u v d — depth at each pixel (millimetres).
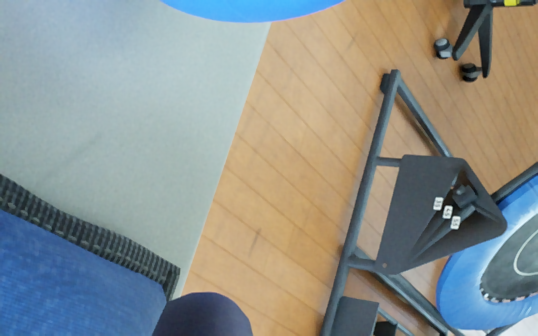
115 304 214
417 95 2481
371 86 2203
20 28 211
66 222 212
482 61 2751
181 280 276
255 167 1745
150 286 239
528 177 1961
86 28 231
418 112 2390
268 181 1793
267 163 1784
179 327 86
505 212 1976
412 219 2020
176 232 272
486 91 3046
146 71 254
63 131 226
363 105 2169
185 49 269
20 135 213
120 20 242
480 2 2617
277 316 1865
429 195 2027
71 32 226
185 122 272
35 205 203
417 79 2472
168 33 261
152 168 259
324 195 2018
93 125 236
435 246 1959
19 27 211
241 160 1698
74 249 212
